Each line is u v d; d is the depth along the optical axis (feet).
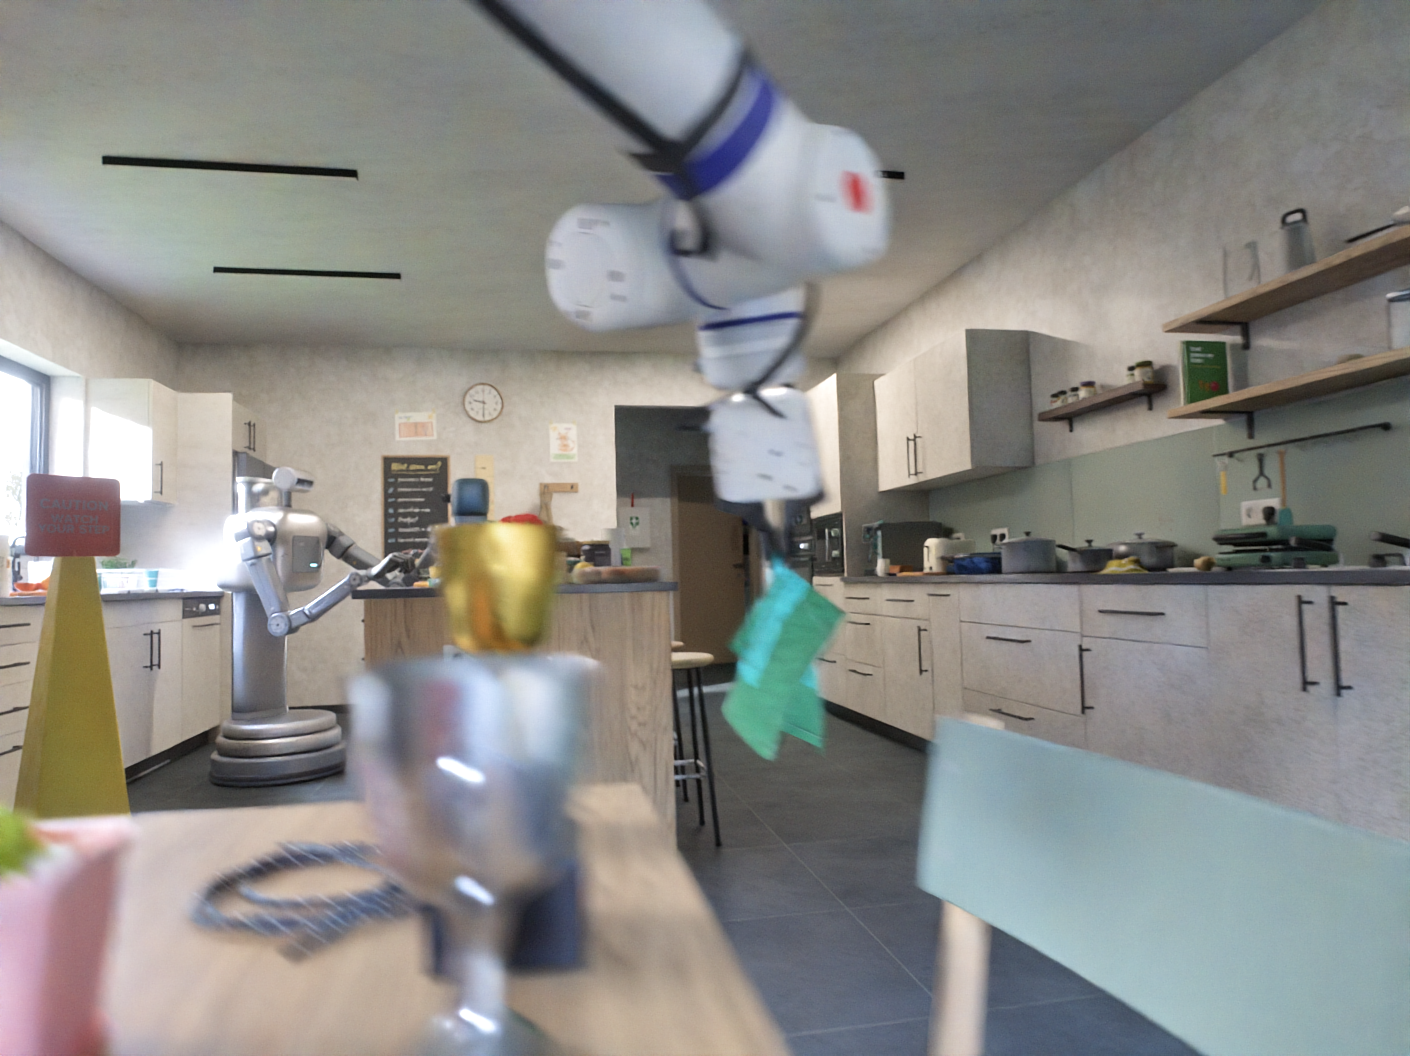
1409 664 6.348
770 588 2.849
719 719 18.786
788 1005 6.217
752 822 10.878
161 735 14.746
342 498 21.273
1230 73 10.364
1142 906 1.623
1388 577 6.432
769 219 1.952
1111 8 9.167
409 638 8.770
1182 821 1.556
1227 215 10.455
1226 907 1.440
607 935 1.478
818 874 8.930
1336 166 9.020
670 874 1.775
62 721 8.550
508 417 22.126
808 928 7.569
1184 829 1.550
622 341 21.722
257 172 12.113
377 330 20.239
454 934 1.044
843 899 8.224
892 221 14.674
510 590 1.935
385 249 15.348
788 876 8.893
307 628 20.953
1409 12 8.224
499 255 15.776
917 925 7.571
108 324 17.240
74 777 8.555
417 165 12.286
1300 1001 1.282
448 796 0.948
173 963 1.401
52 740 8.464
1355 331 8.847
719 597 30.902
